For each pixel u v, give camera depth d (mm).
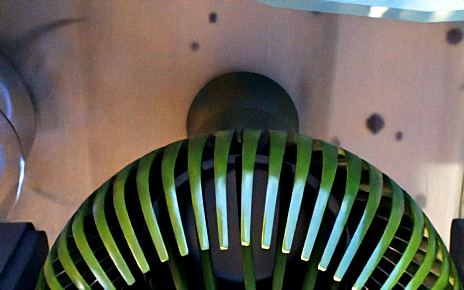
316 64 214
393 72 215
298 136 110
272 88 208
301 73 215
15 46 214
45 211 227
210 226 156
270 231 97
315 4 104
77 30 212
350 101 217
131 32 212
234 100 194
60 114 219
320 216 98
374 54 214
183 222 155
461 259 120
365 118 218
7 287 110
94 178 224
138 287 145
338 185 136
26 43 214
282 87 213
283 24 211
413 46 213
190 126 210
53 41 213
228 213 155
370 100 217
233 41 213
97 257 132
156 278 128
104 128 220
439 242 111
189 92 217
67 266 102
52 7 211
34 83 217
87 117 219
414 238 103
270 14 211
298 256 157
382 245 100
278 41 213
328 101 217
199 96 211
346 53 213
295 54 214
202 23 212
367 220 101
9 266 115
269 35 212
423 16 104
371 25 211
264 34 212
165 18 211
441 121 219
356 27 212
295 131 210
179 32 212
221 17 211
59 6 211
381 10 104
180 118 219
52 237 229
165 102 218
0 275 111
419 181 223
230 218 155
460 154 221
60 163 223
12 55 214
